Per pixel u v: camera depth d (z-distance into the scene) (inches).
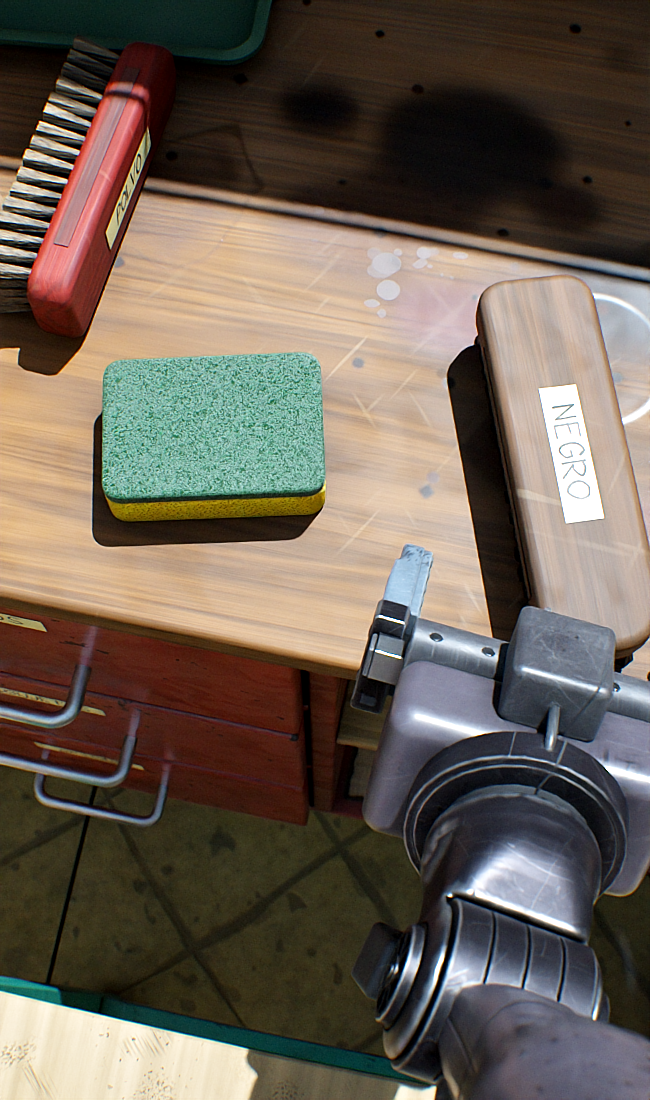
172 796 47.84
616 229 27.09
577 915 15.76
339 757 44.34
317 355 26.31
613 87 28.15
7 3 28.89
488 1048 12.55
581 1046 10.56
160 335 26.48
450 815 16.85
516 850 15.93
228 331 26.49
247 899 52.36
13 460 25.74
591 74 28.25
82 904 52.35
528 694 17.39
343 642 24.60
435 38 28.56
